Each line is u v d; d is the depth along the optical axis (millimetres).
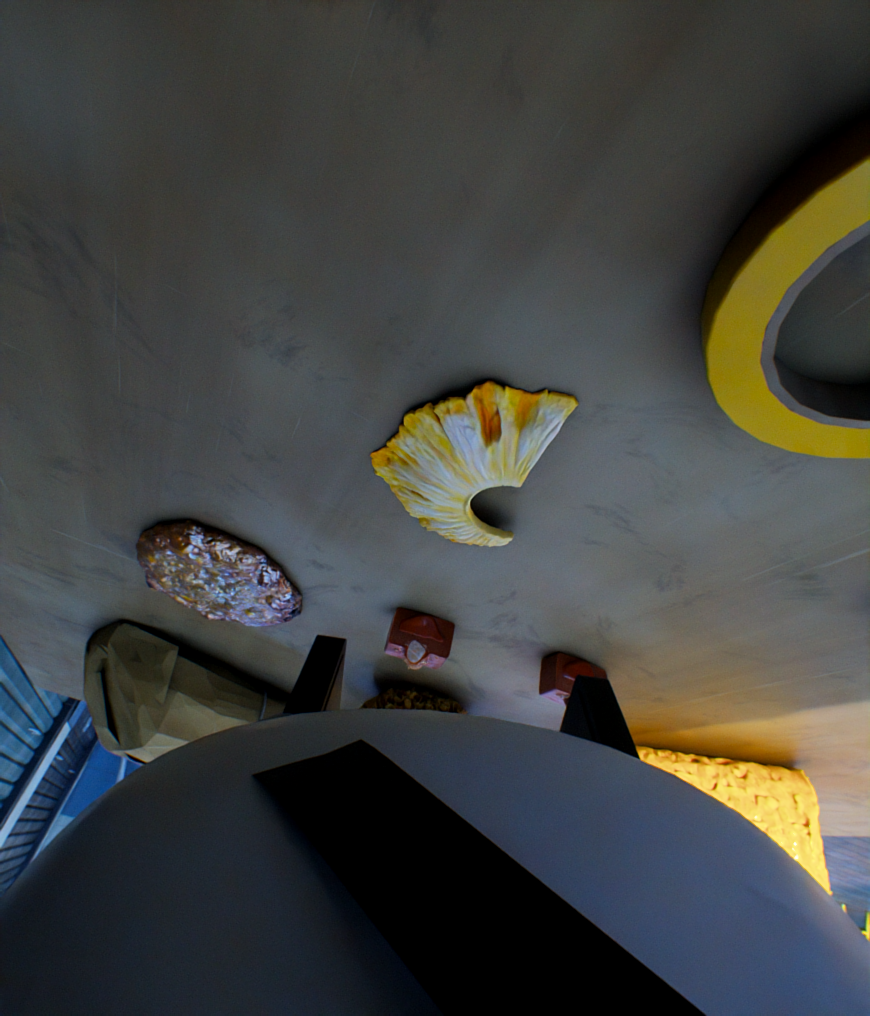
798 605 194
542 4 82
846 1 75
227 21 92
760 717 281
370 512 204
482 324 129
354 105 98
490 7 84
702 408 135
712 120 89
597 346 127
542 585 221
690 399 134
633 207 102
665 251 107
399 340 138
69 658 509
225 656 397
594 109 91
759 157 92
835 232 87
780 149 90
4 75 106
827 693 244
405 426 160
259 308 139
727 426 138
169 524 242
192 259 131
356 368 148
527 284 119
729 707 279
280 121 103
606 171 98
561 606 232
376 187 109
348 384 154
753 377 112
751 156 92
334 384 155
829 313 110
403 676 349
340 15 88
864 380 120
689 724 311
